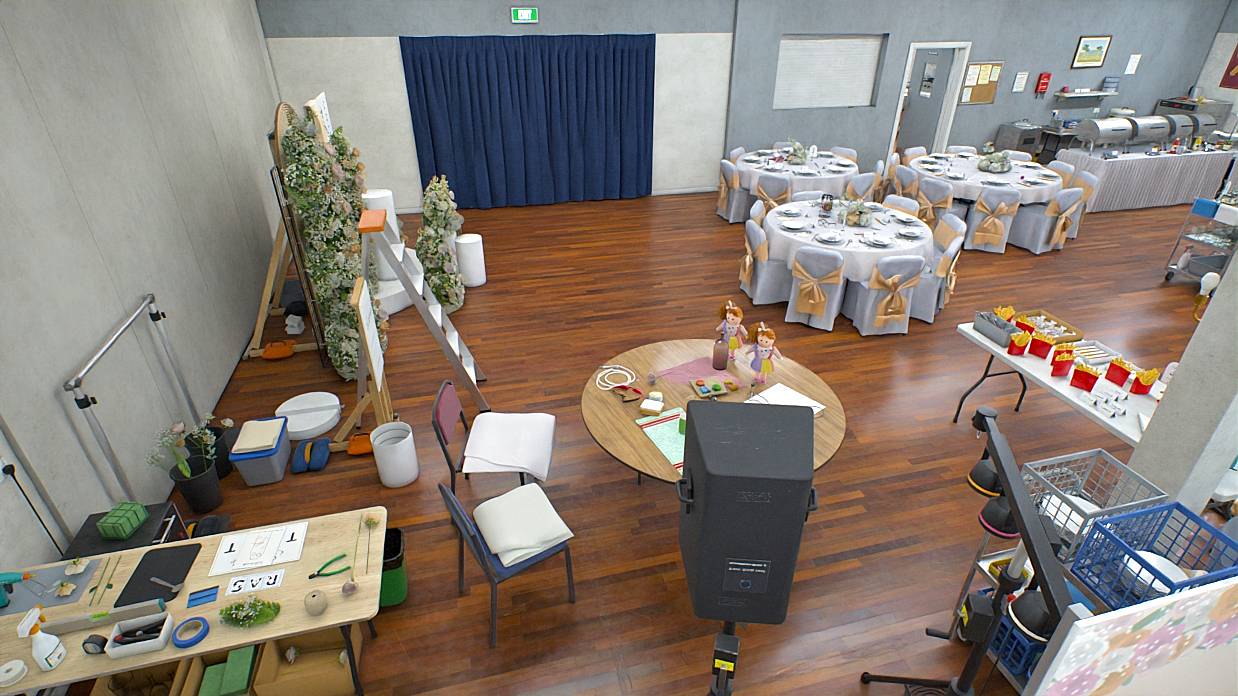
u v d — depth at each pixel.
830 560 3.555
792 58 9.408
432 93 8.212
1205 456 2.704
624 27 8.537
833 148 9.246
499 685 2.908
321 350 5.299
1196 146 9.356
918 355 5.554
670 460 3.157
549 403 4.882
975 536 3.717
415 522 3.790
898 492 4.039
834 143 10.075
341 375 5.193
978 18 9.703
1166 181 9.257
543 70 8.454
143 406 3.788
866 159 10.366
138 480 3.635
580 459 4.304
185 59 5.061
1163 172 9.167
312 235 4.740
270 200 6.855
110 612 2.328
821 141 9.999
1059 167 8.472
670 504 3.934
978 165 8.344
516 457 3.585
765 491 1.610
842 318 6.170
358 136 8.321
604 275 7.061
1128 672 1.184
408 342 5.707
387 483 4.040
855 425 4.657
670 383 3.792
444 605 3.282
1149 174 9.121
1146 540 2.495
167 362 4.147
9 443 2.737
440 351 5.569
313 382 5.122
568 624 3.188
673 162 9.628
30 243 2.984
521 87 8.478
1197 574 2.310
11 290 2.822
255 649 2.915
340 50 7.810
